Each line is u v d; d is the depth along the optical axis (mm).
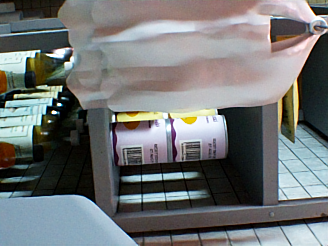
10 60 1114
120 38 871
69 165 1479
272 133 988
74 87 910
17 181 1368
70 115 2118
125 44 872
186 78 896
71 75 913
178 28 870
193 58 893
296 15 892
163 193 1233
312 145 1531
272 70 907
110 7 867
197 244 970
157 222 1008
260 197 1036
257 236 986
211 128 1065
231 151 1364
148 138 1057
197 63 895
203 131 1063
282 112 1085
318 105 1616
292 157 1435
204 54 892
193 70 895
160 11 876
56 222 76
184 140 1059
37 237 72
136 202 1188
